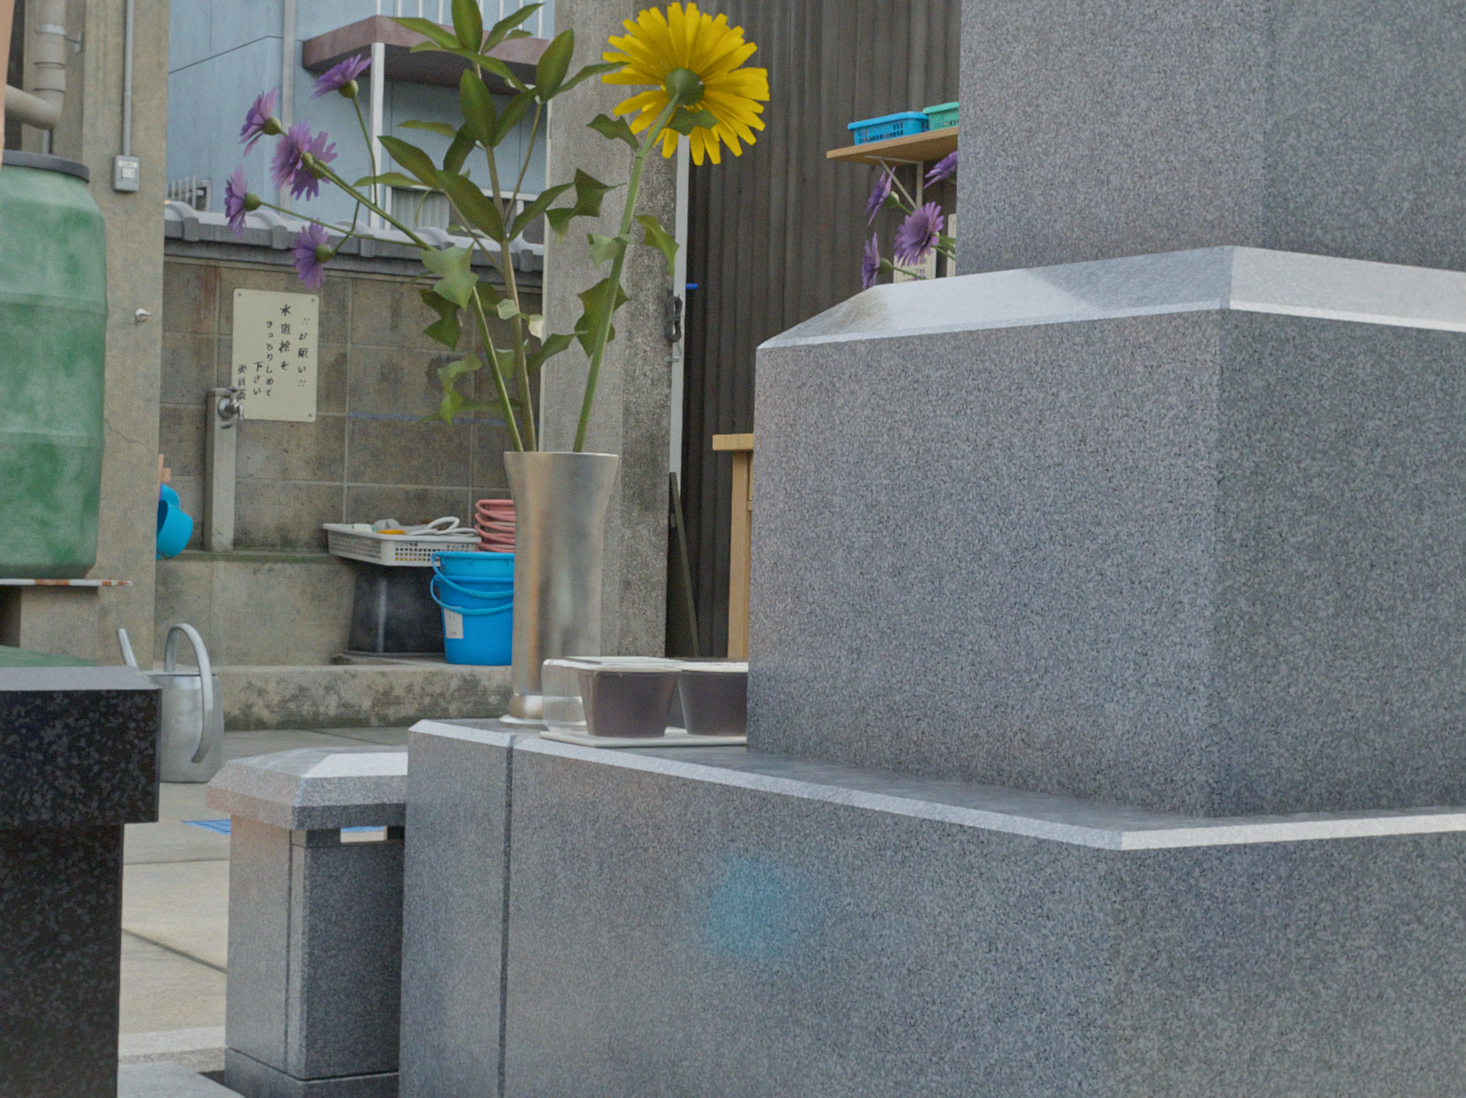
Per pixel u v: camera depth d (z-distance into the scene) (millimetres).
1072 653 1167
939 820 1108
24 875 977
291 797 1534
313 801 1532
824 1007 1176
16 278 4799
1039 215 1325
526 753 1416
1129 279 1180
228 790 1608
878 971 1143
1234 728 1097
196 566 7097
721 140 7119
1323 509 1125
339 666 6600
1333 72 1212
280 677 6417
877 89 6500
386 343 7517
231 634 7144
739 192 7007
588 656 1507
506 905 1435
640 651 6515
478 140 1591
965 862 1093
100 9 5490
